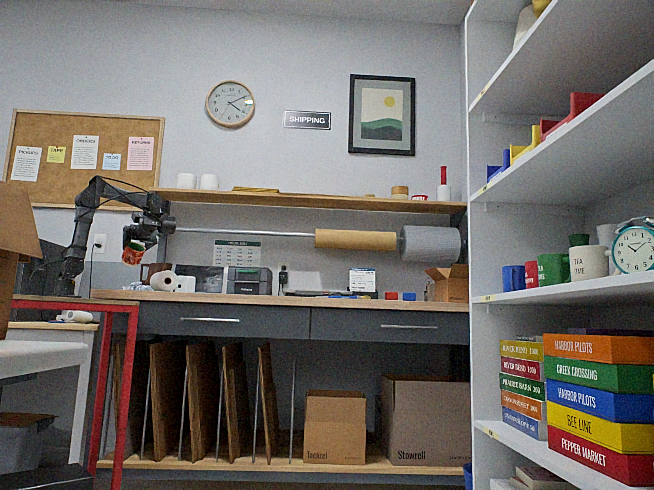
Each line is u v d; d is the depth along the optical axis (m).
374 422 2.650
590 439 0.978
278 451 2.131
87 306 1.620
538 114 1.621
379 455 2.124
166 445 2.017
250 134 2.899
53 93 2.875
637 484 0.869
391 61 3.034
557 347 1.119
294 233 2.661
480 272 1.535
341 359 2.699
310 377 2.673
